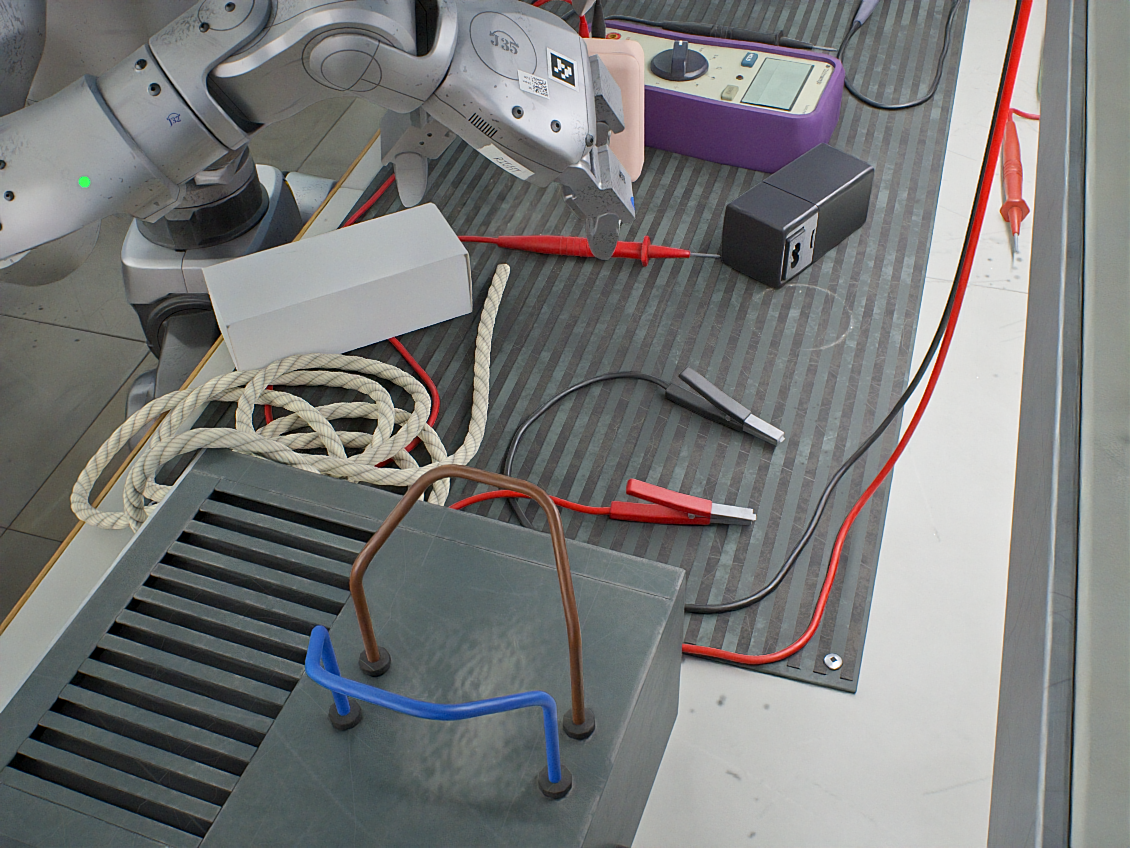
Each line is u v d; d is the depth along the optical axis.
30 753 0.402
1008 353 0.681
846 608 0.559
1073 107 0.260
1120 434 0.191
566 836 0.376
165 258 0.860
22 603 0.581
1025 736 0.165
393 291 0.677
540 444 0.639
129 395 0.863
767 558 0.581
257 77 0.539
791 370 0.672
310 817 0.383
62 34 0.699
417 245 0.688
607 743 0.399
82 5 0.686
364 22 0.520
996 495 0.607
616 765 0.399
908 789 0.497
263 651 0.436
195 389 0.658
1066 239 0.228
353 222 0.782
